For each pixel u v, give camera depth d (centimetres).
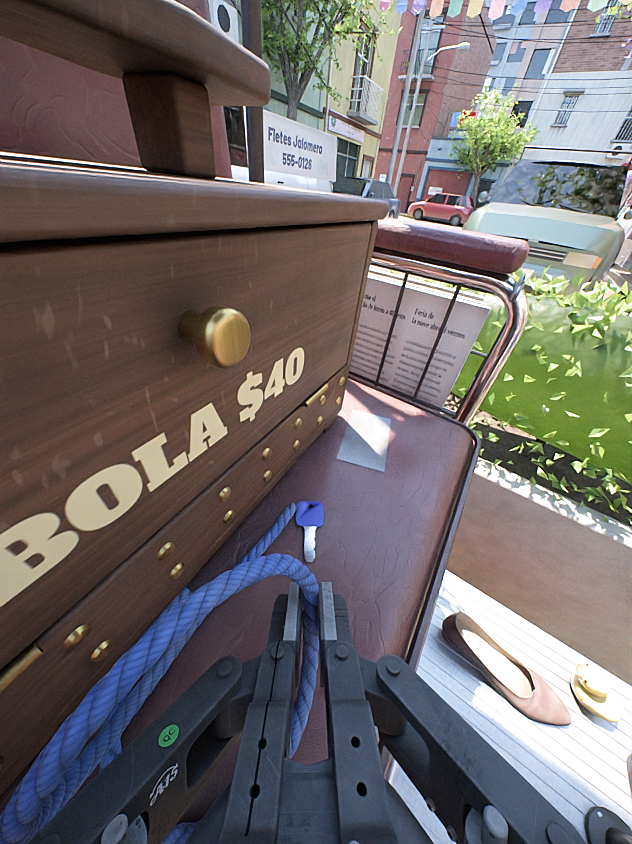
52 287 6.8
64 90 22.0
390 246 34.2
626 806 45.4
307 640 14.3
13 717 10.6
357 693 9.3
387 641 17.8
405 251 33.8
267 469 22.0
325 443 30.6
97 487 9.9
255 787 6.8
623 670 80.2
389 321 45.3
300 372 20.3
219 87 14.7
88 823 6.5
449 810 7.9
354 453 29.8
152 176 10.4
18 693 10.4
